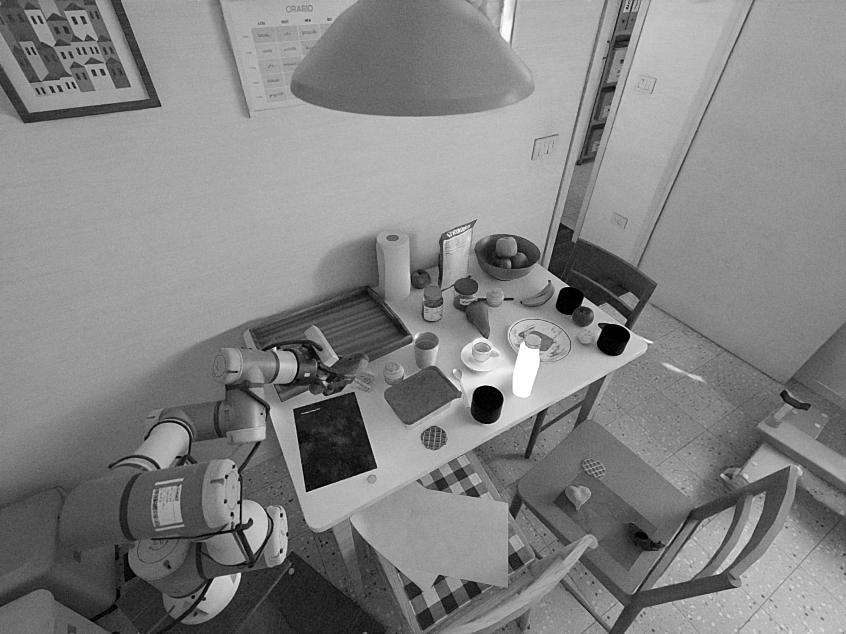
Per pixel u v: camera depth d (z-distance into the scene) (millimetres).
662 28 2121
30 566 1070
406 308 1384
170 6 798
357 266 1406
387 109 417
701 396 2023
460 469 1261
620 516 1156
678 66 2114
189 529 462
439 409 1075
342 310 1363
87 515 439
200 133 946
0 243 879
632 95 2371
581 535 1118
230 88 925
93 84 803
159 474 473
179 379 1309
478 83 429
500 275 1424
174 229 1039
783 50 1641
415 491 1207
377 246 1294
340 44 444
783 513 834
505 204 1596
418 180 1326
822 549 1500
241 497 516
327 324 1311
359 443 999
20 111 768
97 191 912
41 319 1006
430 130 1242
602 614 1350
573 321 1336
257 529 612
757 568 1453
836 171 1631
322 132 1084
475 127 1318
